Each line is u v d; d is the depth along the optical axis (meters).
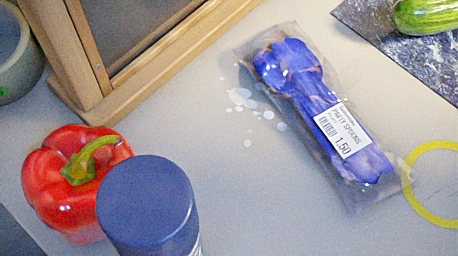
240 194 0.497
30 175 0.406
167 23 0.551
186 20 0.540
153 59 0.533
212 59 0.557
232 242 0.478
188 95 0.539
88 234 0.426
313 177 0.504
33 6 0.370
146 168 0.298
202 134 0.522
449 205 0.494
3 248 1.021
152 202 0.290
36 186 0.403
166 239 0.281
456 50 0.563
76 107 0.510
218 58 0.558
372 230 0.483
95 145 0.401
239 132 0.523
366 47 0.565
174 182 0.295
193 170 0.506
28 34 0.510
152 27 0.540
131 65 0.517
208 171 0.506
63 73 0.450
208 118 0.529
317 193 0.498
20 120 0.526
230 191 0.498
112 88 0.515
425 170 0.508
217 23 0.552
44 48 0.438
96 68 0.472
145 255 0.293
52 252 0.473
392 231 0.483
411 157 0.513
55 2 0.382
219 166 0.508
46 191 0.400
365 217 0.488
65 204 0.397
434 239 0.480
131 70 0.517
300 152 0.515
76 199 0.398
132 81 0.523
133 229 0.284
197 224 0.324
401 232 0.483
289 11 0.584
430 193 0.498
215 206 0.492
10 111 0.530
